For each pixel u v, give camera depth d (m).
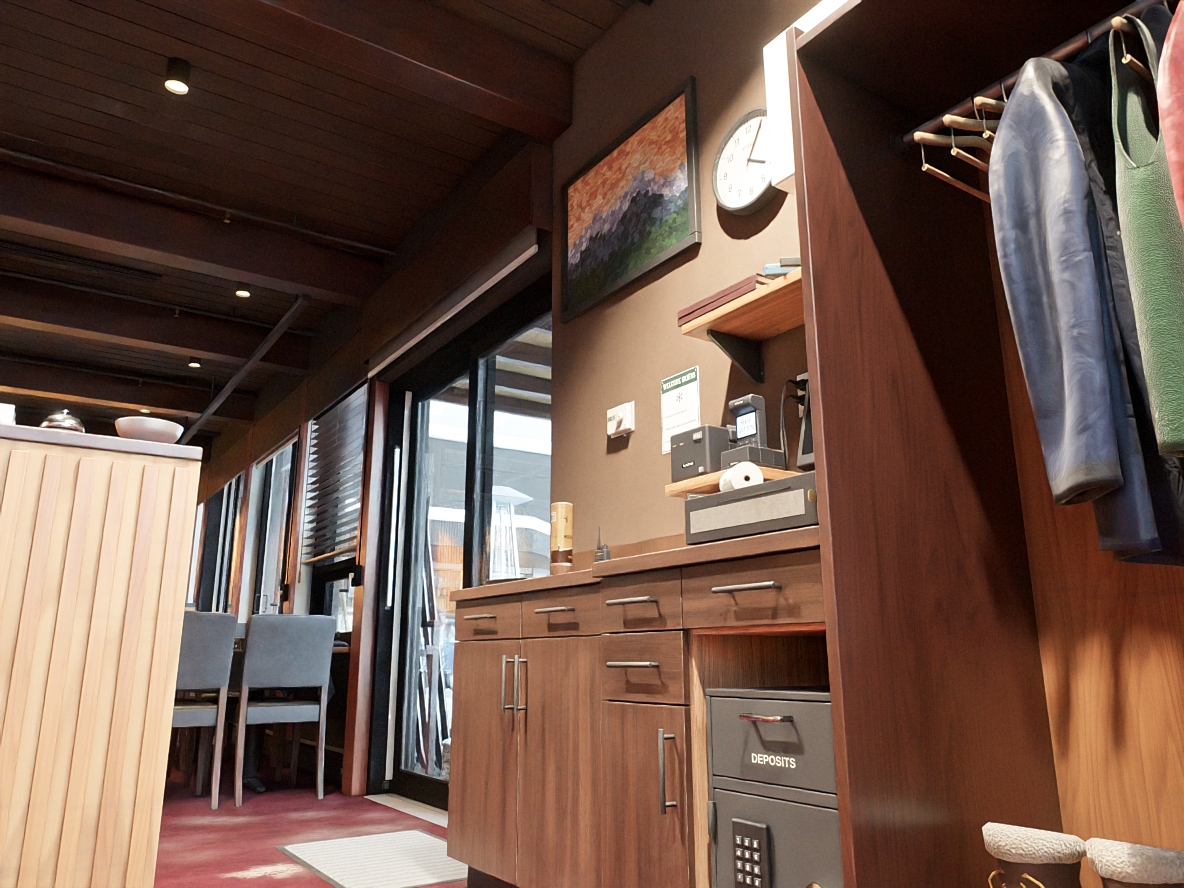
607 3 3.216
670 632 1.802
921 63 1.611
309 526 6.167
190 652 4.255
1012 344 1.752
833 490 1.384
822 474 1.388
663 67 2.984
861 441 1.450
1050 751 1.573
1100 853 1.170
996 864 1.420
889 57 1.595
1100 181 1.277
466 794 2.621
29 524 1.595
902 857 1.299
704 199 2.690
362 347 5.036
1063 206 1.125
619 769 1.881
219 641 4.328
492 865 2.436
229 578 8.432
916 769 1.357
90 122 3.915
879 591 1.396
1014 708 1.538
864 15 1.490
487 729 2.567
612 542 2.852
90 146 4.098
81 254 5.185
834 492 1.384
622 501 2.836
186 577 1.725
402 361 4.757
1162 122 1.039
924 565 1.477
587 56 3.454
